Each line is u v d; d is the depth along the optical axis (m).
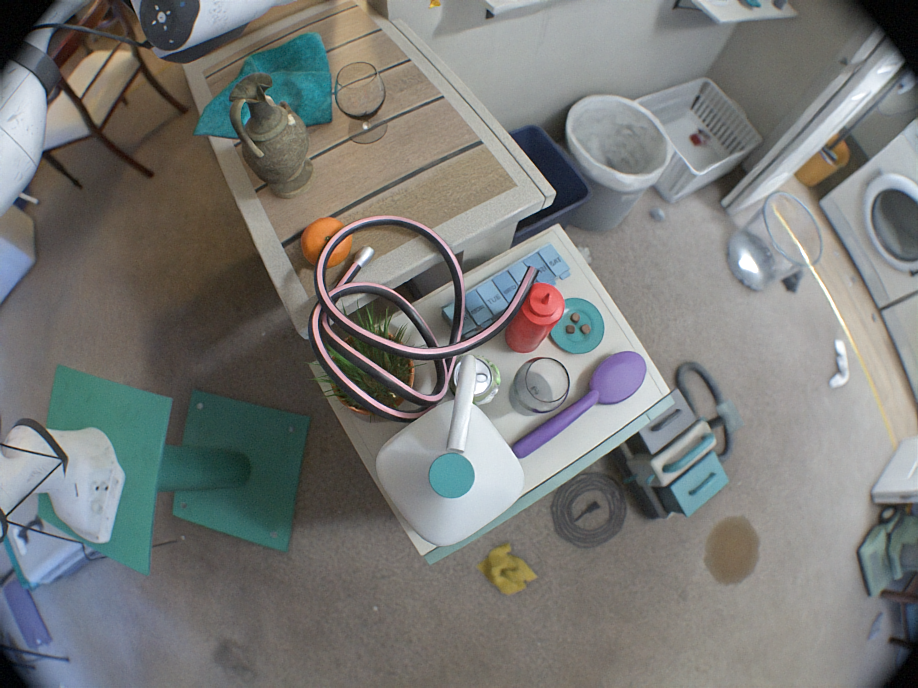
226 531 1.427
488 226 0.680
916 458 1.338
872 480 1.520
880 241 1.468
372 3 0.780
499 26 0.932
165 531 1.425
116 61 1.301
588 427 0.725
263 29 0.767
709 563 1.456
